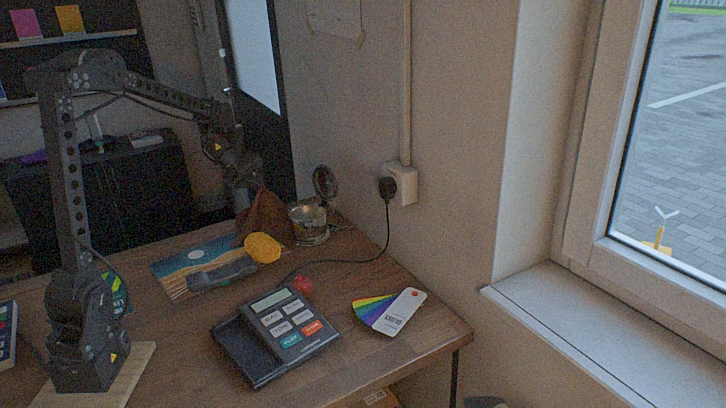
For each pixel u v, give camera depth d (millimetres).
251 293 1070
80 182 780
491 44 768
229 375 862
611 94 760
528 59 749
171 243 1276
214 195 3141
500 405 942
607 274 857
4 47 2252
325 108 1404
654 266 793
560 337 805
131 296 1080
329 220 1348
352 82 1215
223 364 886
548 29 746
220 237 1285
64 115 760
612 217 860
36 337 974
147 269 1173
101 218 2504
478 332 1018
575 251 907
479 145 857
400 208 1171
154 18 2577
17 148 2486
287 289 1003
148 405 811
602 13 758
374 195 1276
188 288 1091
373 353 893
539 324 830
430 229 1076
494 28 753
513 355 933
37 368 898
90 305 788
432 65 914
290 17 1452
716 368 729
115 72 805
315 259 1178
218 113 1163
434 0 860
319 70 1370
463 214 953
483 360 1030
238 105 2347
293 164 1809
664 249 1914
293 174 1881
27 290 1118
